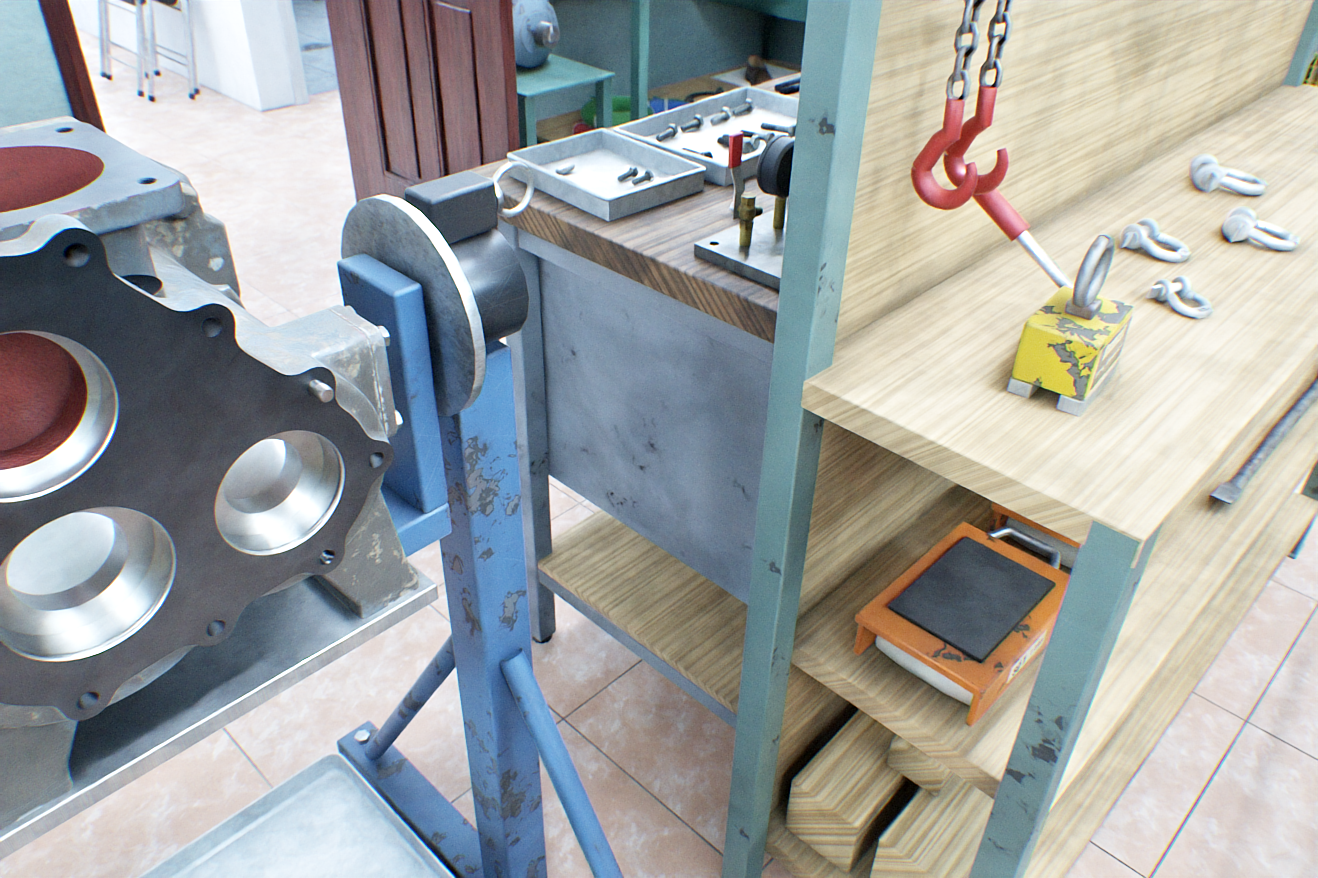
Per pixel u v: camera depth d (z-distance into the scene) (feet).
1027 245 2.980
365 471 2.088
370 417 2.059
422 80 9.115
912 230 3.159
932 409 2.796
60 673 1.772
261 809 4.365
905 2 2.614
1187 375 2.974
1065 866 4.243
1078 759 3.265
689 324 3.832
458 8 8.350
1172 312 3.308
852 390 2.871
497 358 2.761
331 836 4.322
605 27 12.111
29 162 2.000
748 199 3.545
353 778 4.519
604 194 4.139
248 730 5.308
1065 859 4.270
